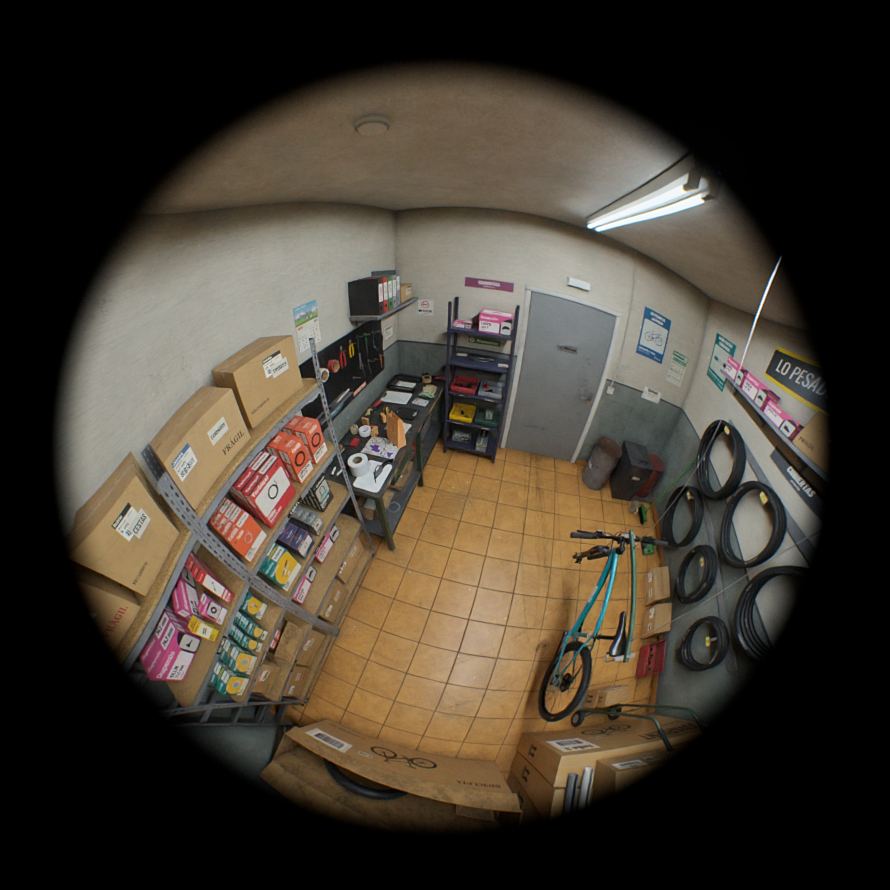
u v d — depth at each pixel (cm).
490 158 51.2
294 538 131.3
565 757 38.5
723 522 99.5
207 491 66.9
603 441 297.2
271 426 96.4
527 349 266.5
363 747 66.8
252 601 93.5
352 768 37.8
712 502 138.1
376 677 147.3
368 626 186.4
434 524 272.4
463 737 96.4
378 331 237.8
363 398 260.5
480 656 167.7
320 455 139.8
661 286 152.0
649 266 144.5
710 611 78.2
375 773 38.4
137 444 44.5
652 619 143.8
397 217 196.9
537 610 198.1
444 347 293.5
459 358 275.5
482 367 261.9
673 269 121.4
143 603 22.7
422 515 280.4
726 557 80.1
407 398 283.9
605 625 171.1
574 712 98.9
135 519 28.6
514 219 173.3
